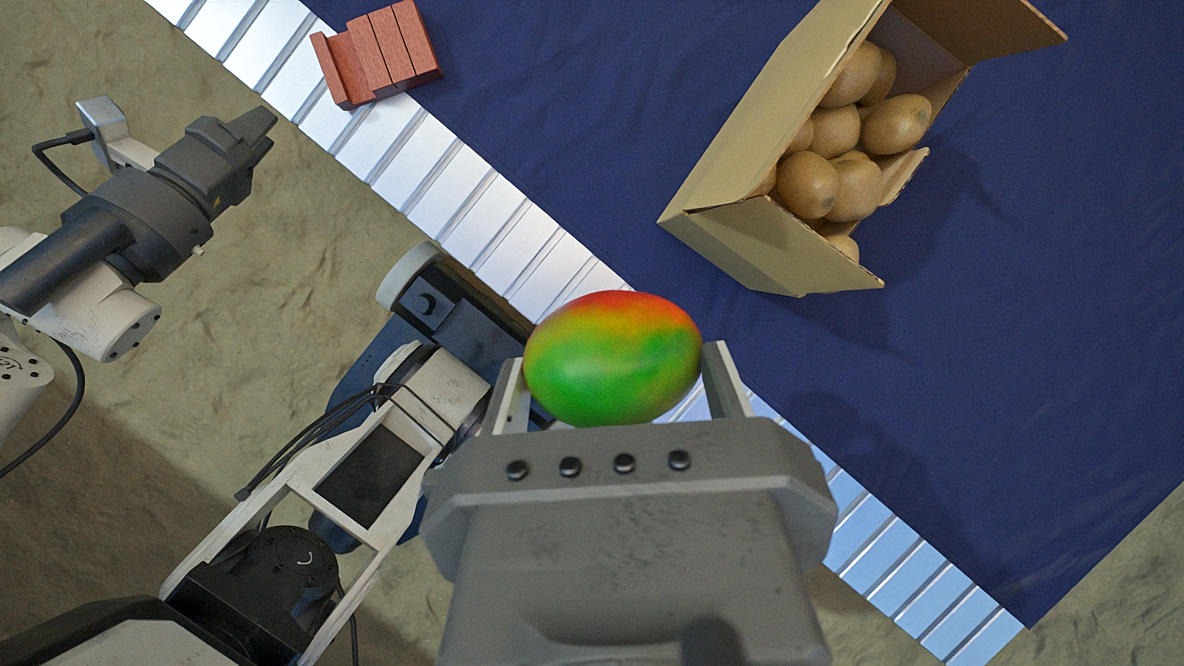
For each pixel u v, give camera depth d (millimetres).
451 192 533
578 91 522
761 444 137
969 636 626
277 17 506
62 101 1276
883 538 600
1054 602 615
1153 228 555
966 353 570
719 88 524
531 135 527
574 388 182
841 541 599
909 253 553
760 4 514
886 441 582
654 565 115
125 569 1452
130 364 1371
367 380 1217
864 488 590
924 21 385
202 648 376
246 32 508
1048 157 542
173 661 355
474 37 512
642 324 196
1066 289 562
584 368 181
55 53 1262
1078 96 534
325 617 557
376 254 1344
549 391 189
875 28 427
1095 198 549
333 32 509
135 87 1276
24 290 372
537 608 110
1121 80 533
